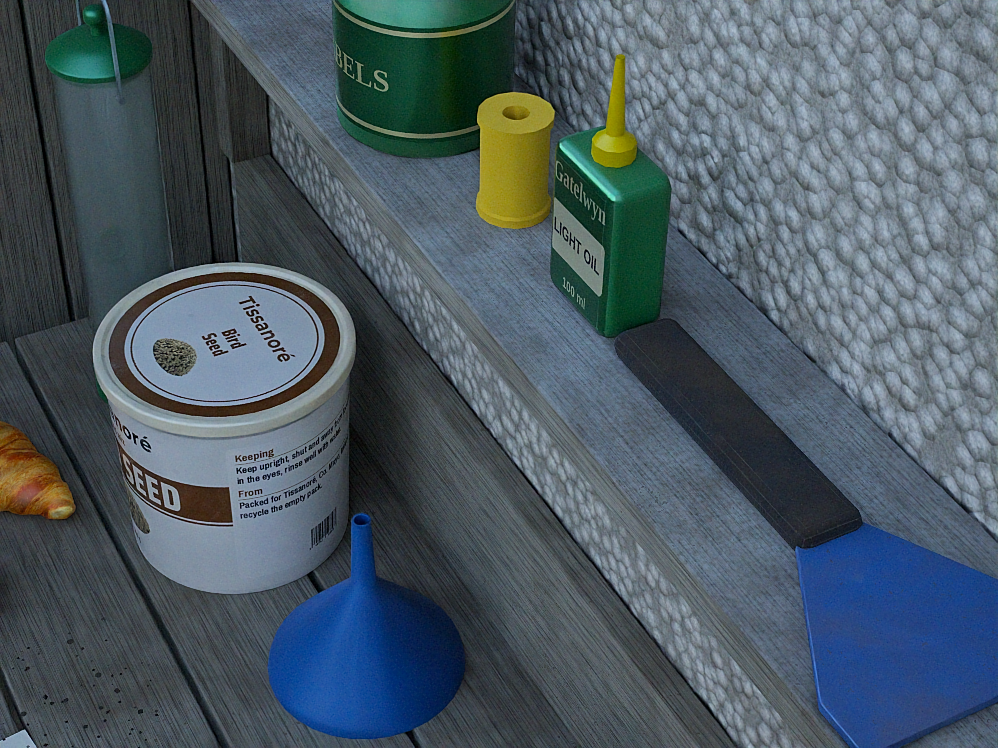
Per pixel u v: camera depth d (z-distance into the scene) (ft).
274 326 3.744
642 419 2.413
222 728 3.581
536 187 2.704
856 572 2.183
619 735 3.365
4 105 4.321
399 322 3.916
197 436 3.523
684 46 2.584
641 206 2.401
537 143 2.655
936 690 2.048
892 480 2.334
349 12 2.754
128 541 3.958
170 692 3.645
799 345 2.546
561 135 2.926
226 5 3.219
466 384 3.714
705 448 2.345
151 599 3.843
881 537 2.228
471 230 2.725
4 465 3.975
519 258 2.675
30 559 3.911
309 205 4.239
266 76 3.083
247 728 3.580
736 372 2.490
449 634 3.702
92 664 3.695
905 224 2.247
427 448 3.836
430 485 3.887
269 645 3.743
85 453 4.165
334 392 3.624
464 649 3.746
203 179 4.716
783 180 2.460
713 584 2.191
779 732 2.941
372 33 2.743
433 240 2.704
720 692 3.090
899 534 2.261
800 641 2.125
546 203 2.750
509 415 3.559
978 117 2.067
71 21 4.278
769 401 2.445
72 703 3.618
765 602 2.170
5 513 4.015
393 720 3.563
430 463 3.847
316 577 3.904
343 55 2.821
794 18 2.327
